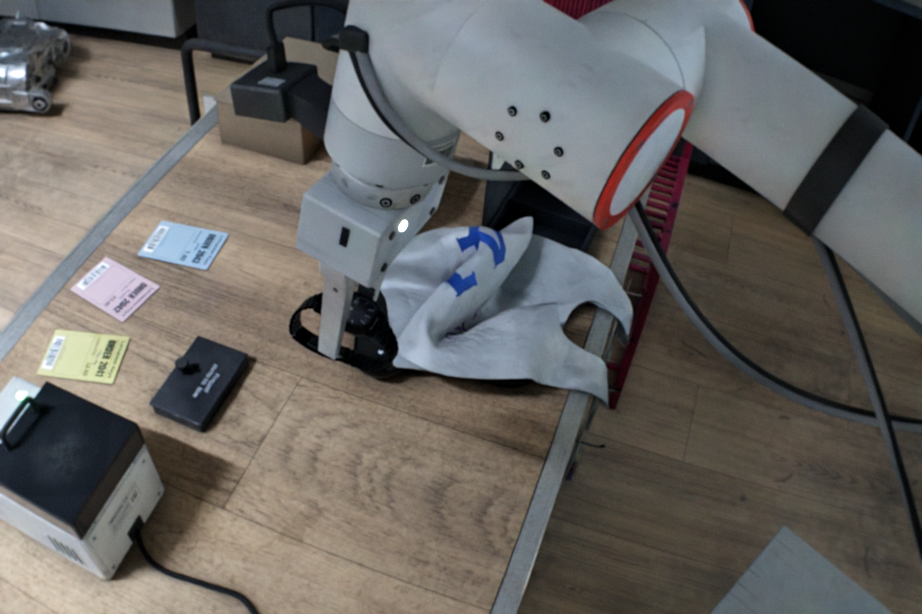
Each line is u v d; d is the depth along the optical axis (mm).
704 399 1948
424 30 373
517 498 799
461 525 774
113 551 681
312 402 862
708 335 537
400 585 725
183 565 716
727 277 2258
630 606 1564
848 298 429
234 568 721
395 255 516
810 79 394
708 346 2070
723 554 1654
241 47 1434
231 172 1123
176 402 824
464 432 850
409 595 719
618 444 1842
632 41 370
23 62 2477
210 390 839
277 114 476
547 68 352
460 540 762
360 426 845
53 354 872
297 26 2601
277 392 867
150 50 2961
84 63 2892
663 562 1637
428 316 851
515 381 883
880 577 1613
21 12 2973
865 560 1644
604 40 364
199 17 2697
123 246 1006
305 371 890
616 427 1875
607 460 1810
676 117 365
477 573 739
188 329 918
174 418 822
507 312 892
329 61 1200
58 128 2573
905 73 2218
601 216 367
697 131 423
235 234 1034
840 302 429
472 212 1094
